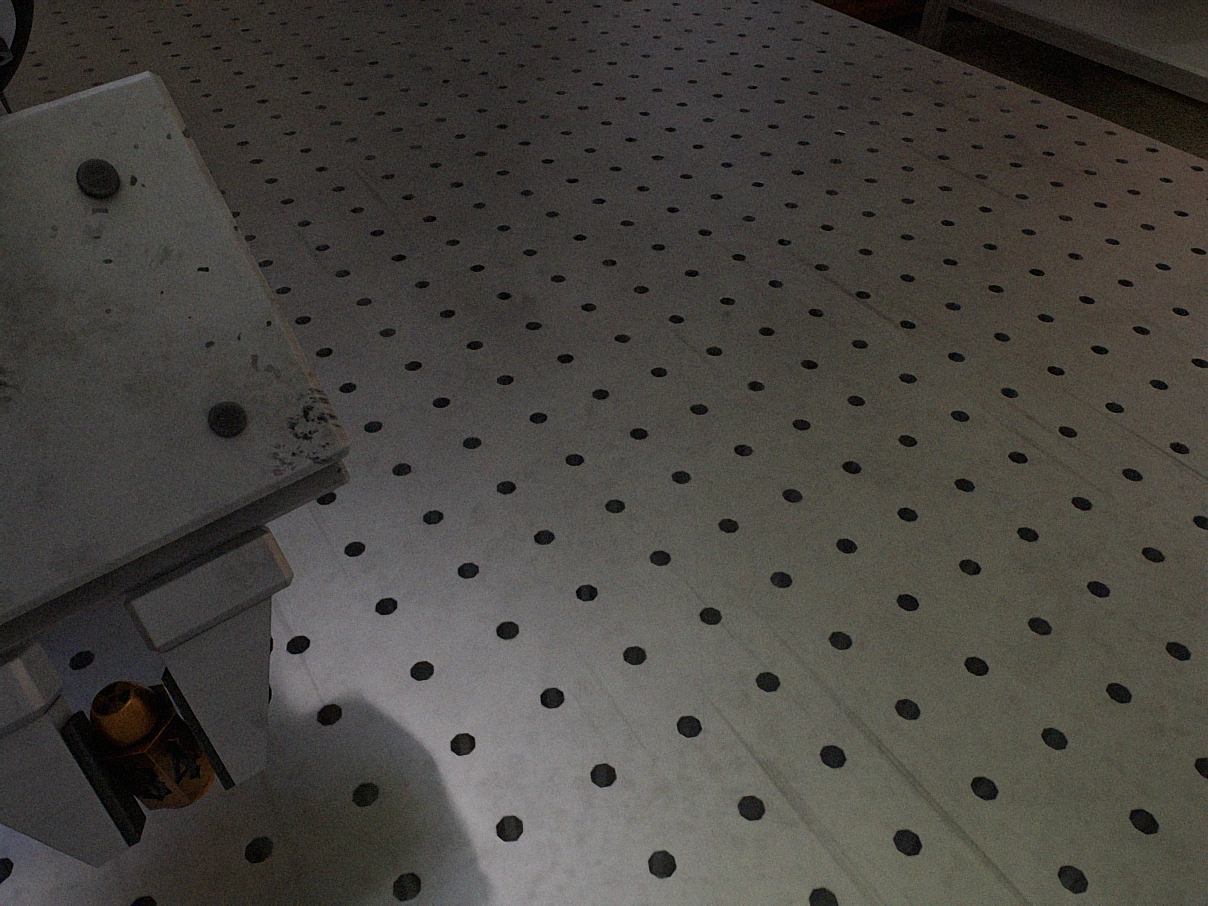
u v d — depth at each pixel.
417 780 0.221
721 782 0.221
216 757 0.167
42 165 0.147
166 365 0.153
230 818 0.214
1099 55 2.253
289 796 0.218
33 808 0.156
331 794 0.218
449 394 0.330
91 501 0.149
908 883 0.204
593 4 0.657
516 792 0.219
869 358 0.347
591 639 0.251
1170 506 0.290
